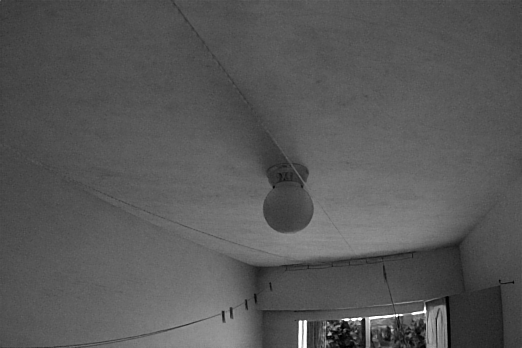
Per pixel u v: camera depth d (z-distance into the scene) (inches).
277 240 68.12
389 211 50.08
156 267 58.01
